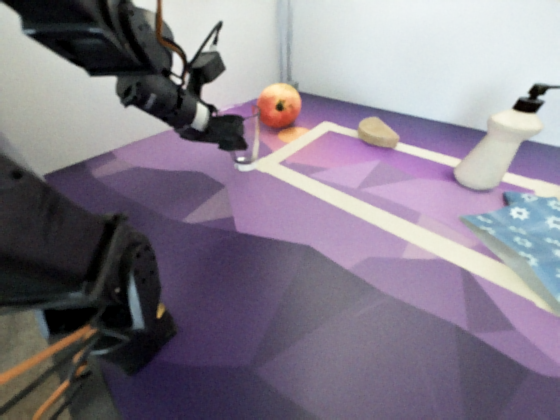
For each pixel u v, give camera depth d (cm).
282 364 21.4
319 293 26.6
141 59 21.7
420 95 64.5
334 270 28.9
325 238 32.9
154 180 45.0
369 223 34.9
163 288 27.5
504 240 29.3
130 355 19.4
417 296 26.1
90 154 52.2
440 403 19.1
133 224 35.8
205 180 44.6
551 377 20.2
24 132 42.7
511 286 26.7
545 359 21.3
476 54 53.0
